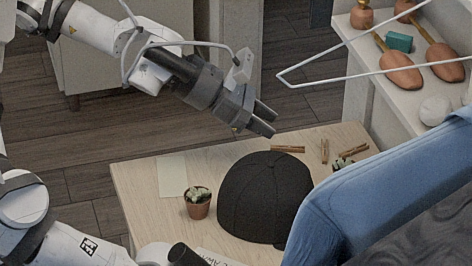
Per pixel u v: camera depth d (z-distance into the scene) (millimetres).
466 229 712
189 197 1795
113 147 3227
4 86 3497
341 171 796
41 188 1251
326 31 3826
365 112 2044
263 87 3514
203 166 1943
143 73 1748
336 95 3482
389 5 1734
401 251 729
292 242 800
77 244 1290
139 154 3201
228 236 1785
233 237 1783
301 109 3411
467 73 1572
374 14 1715
